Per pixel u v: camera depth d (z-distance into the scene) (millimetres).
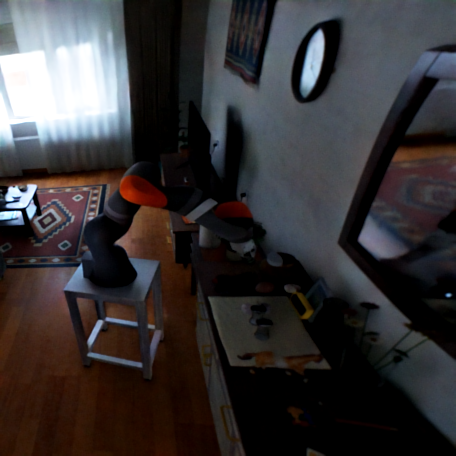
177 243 2994
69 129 5080
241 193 2942
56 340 2726
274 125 2273
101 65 4560
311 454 1182
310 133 1806
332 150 1611
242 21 2806
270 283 1757
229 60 3211
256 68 2509
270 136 2349
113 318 2657
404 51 1250
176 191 1507
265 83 2407
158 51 4268
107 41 4373
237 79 3070
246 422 1282
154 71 4396
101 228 1827
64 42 4457
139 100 4625
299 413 1274
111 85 4660
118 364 2344
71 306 2145
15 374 2523
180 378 2329
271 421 1275
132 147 5037
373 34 1392
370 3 1441
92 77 4662
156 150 4985
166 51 4256
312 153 1793
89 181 5158
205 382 2284
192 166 3608
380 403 1297
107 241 1852
